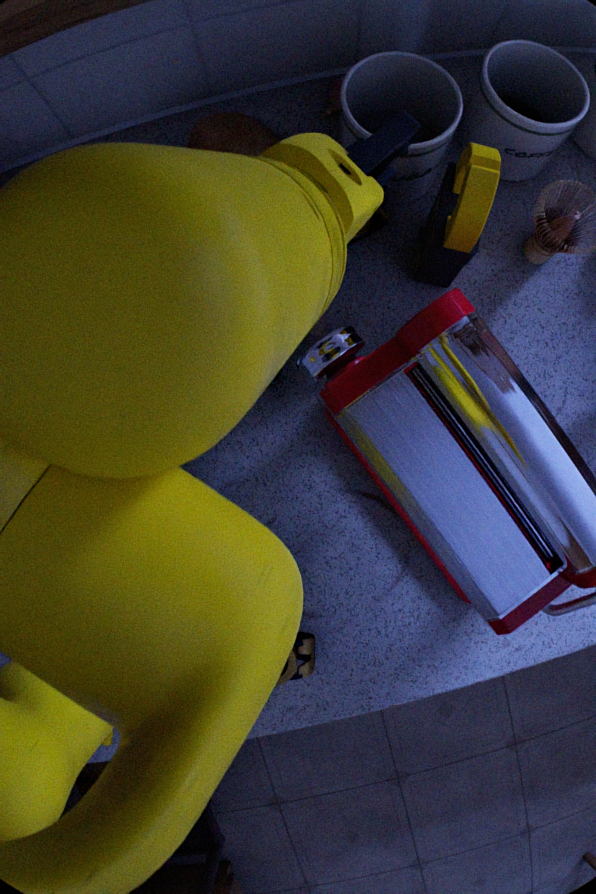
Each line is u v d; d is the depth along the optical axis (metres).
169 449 0.134
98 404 0.129
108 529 0.157
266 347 0.132
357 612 0.605
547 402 0.605
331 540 0.608
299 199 0.187
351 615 0.605
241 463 0.612
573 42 0.599
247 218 0.128
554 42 0.601
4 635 0.157
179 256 0.117
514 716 1.484
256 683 0.156
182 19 0.474
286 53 0.570
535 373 0.606
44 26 0.104
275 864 1.489
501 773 1.479
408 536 0.605
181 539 0.163
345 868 1.483
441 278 0.580
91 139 0.628
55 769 0.334
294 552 0.608
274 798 1.496
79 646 0.153
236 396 0.131
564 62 0.492
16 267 0.121
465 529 0.464
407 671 0.601
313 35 0.546
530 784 1.475
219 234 0.119
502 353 0.432
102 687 0.156
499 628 0.467
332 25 0.534
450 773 1.484
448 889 1.470
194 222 0.117
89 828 0.135
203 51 0.534
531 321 0.608
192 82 0.584
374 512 0.607
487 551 0.463
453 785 1.482
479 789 1.480
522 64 0.531
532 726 1.481
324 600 0.606
